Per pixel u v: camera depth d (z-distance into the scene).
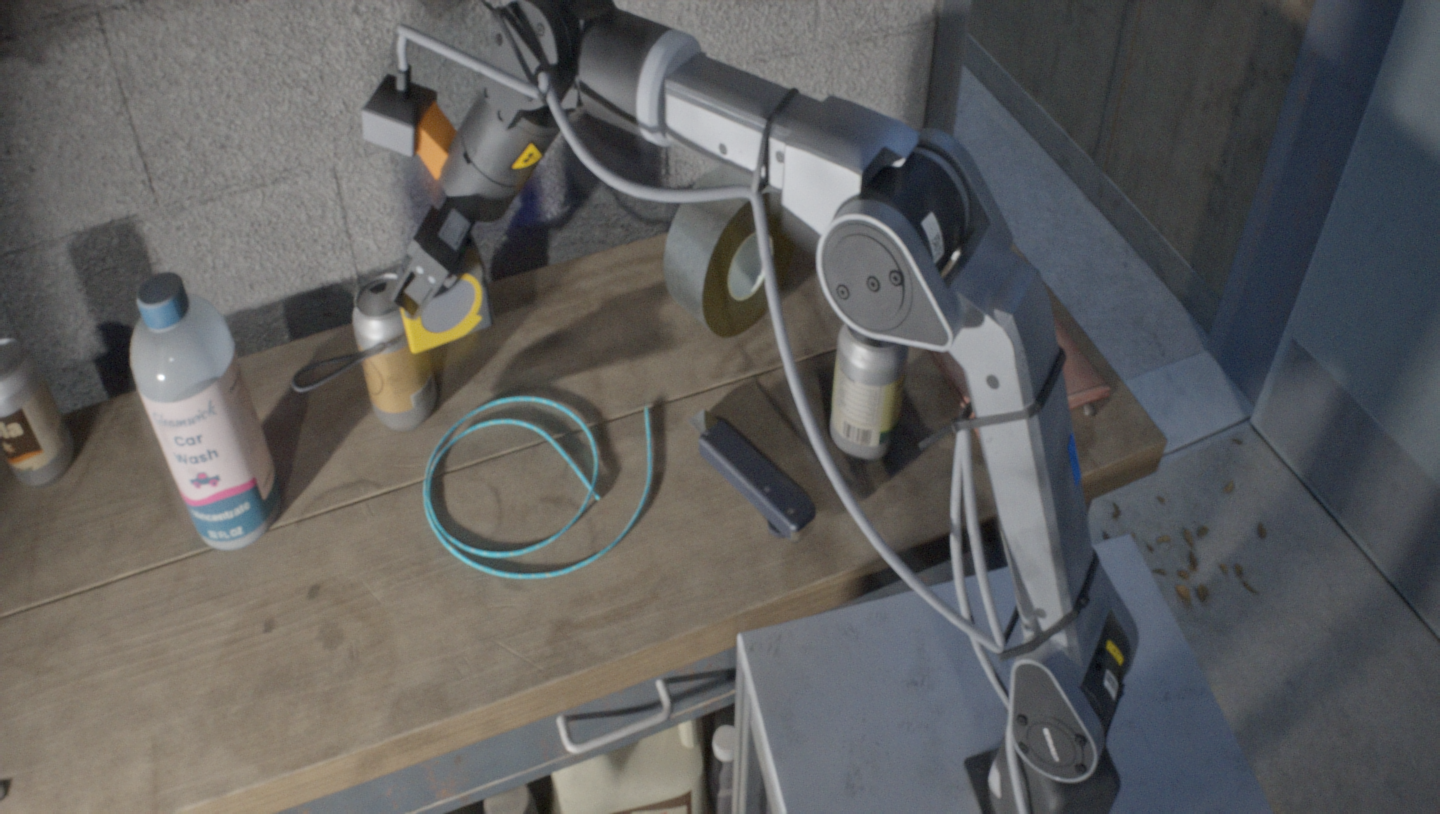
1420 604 1.908
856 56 1.304
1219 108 2.270
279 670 0.824
